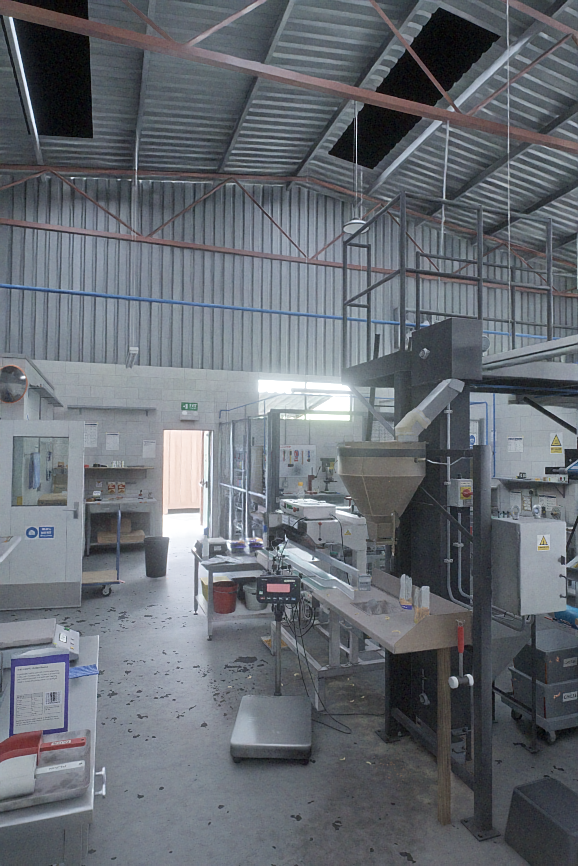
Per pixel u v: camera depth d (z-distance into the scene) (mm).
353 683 4011
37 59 6568
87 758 1514
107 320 9547
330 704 3678
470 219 11268
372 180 10309
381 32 6790
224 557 5172
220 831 2449
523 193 10016
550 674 3222
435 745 2846
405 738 3251
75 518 5870
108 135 8288
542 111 7883
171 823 2498
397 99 5443
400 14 6493
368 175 10113
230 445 9347
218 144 8938
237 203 10390
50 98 7266
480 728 2470
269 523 4404
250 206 10480
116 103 7538
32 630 2265
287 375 10519
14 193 9115
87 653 2319
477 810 2479
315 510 3902
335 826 2487
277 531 4468
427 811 2595
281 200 10708
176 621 5417
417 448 2858
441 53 7091
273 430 7004
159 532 9638
